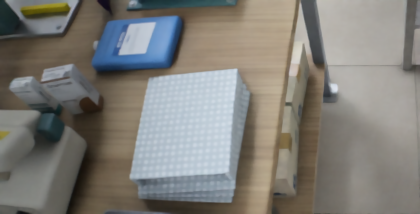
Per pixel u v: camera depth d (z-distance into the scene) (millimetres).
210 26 814
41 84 629
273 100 724
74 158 629
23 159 584
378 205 1448
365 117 1625
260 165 663
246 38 796
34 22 822
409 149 1555
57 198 583
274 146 681
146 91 737
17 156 506
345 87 1696
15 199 550
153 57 741
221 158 609
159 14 835
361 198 1461
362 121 1617
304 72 1395
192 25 816
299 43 1354
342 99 1667
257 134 691
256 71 756
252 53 777
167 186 617
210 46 787
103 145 681
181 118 644
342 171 1513
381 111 1638
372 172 1511
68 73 632
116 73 759
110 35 771
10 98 733
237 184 646
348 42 1813
